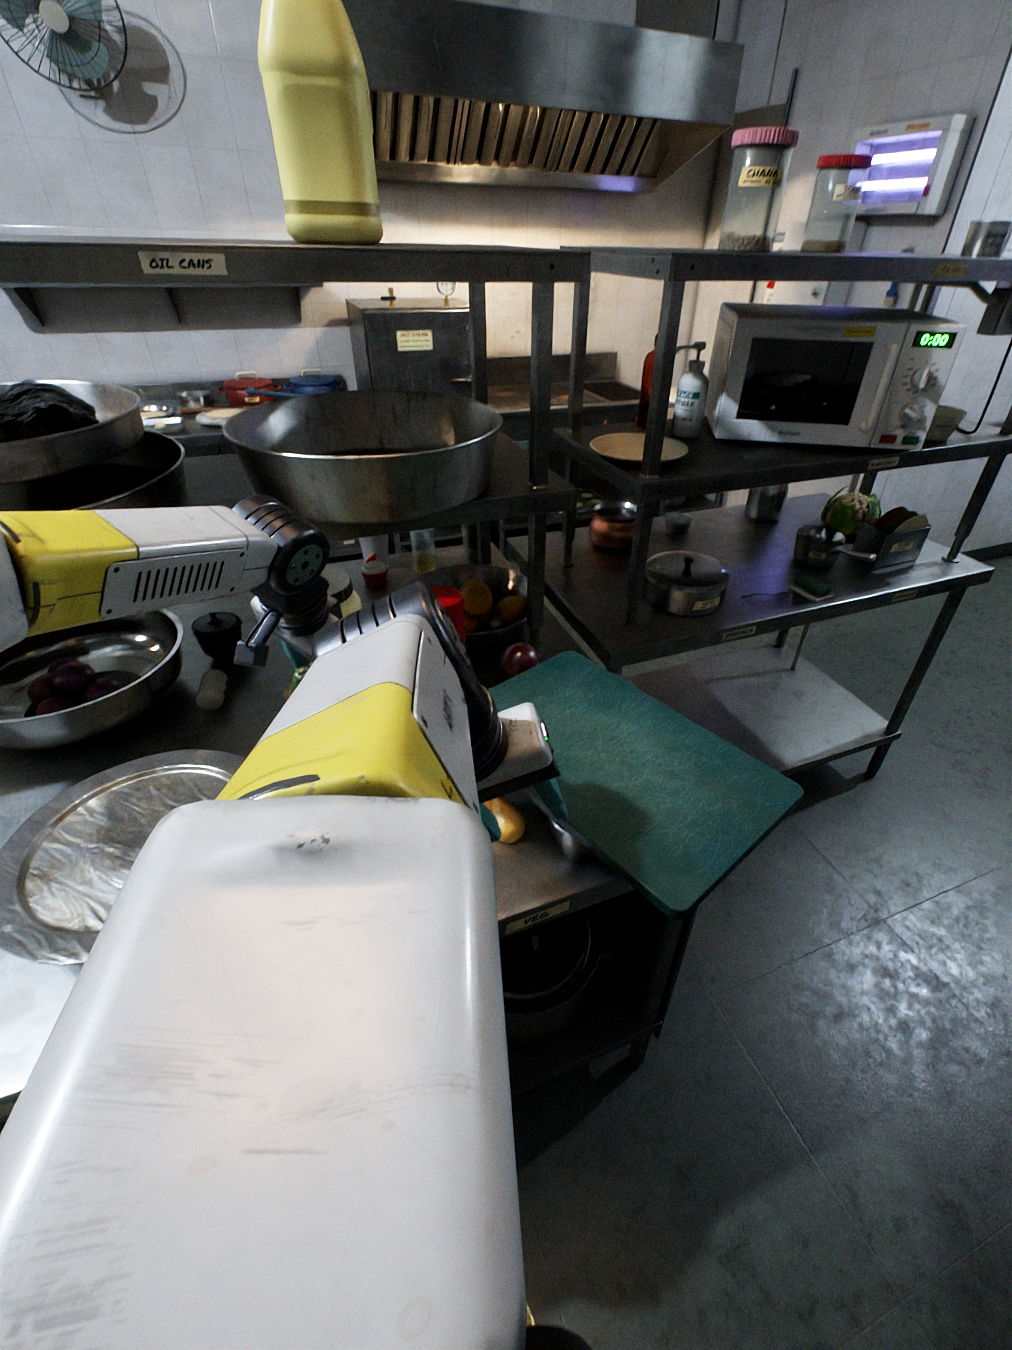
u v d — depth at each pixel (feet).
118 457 3.739
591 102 8.191
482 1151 0.276
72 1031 0.293
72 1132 0.259
